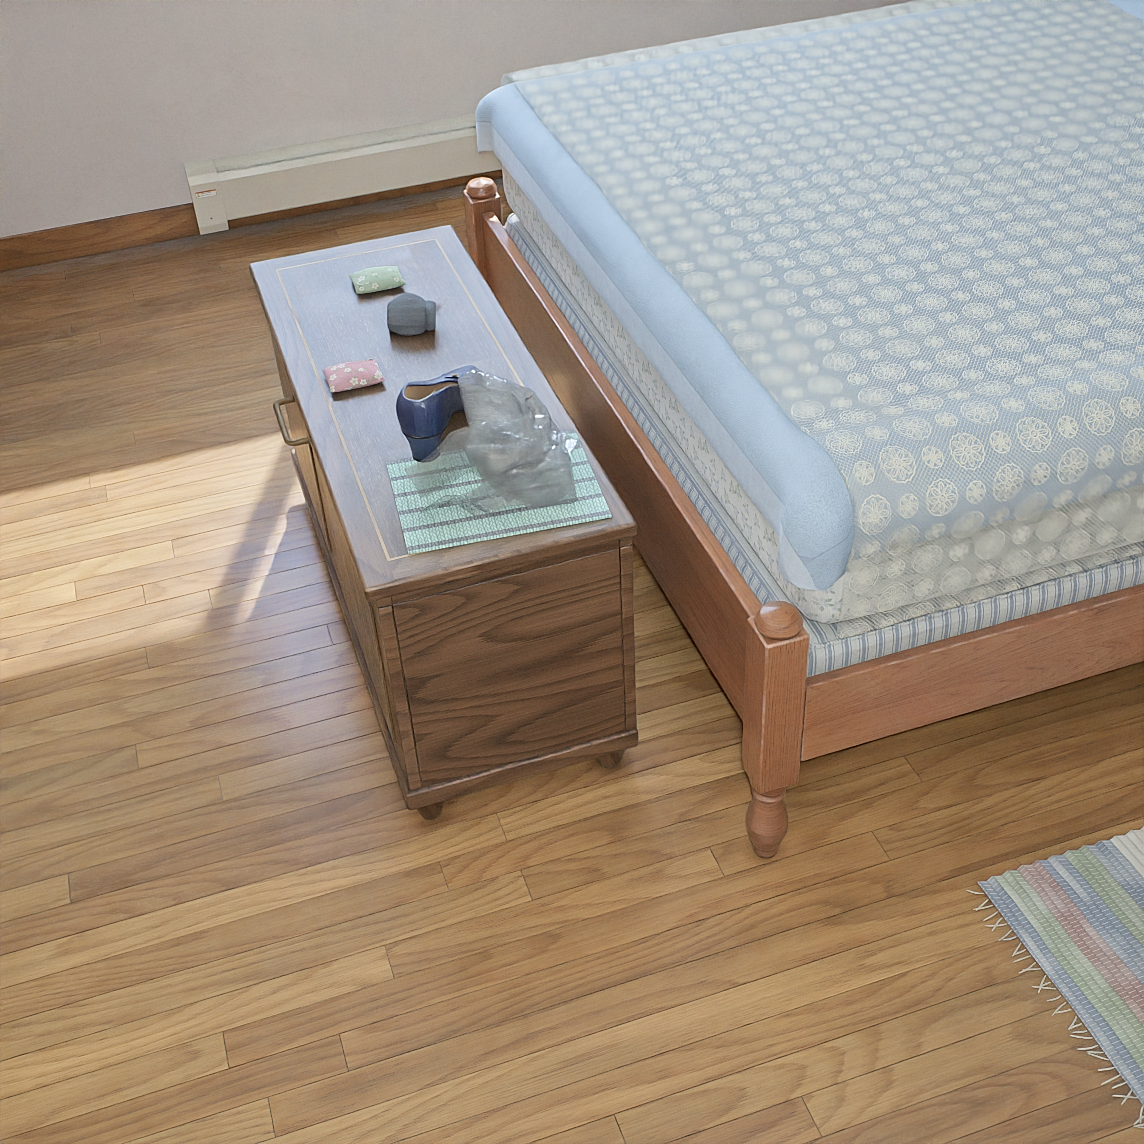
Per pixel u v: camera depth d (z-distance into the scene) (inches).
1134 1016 72.17
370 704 92.03
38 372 125.45
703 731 88.85
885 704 75.34
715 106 98.98
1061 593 75.92
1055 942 75.72
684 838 82.48
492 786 83.09
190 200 142.49
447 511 75.67
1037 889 78.36
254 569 103.11
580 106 100.02
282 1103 70.93
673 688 91.86
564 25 144.11
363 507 76.55
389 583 71.66
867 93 99.47
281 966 77.09
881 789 84.60
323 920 79.27
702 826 83.09
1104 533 72.75
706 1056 71.81
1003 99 97.99
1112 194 85.97
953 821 82.51
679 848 81.94
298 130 141.79
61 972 77.45
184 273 138.29
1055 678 78.78
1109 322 74.79
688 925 77.88
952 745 87.00
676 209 87.50
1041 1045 71.41
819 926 77.43
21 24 128.11
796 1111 69.33
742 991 74.57
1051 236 82.61
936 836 81.73
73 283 137.79
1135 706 88.76
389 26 138.61
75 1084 72.27
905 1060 71.16
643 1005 74.21
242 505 109.14
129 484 111.91
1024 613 75.87
